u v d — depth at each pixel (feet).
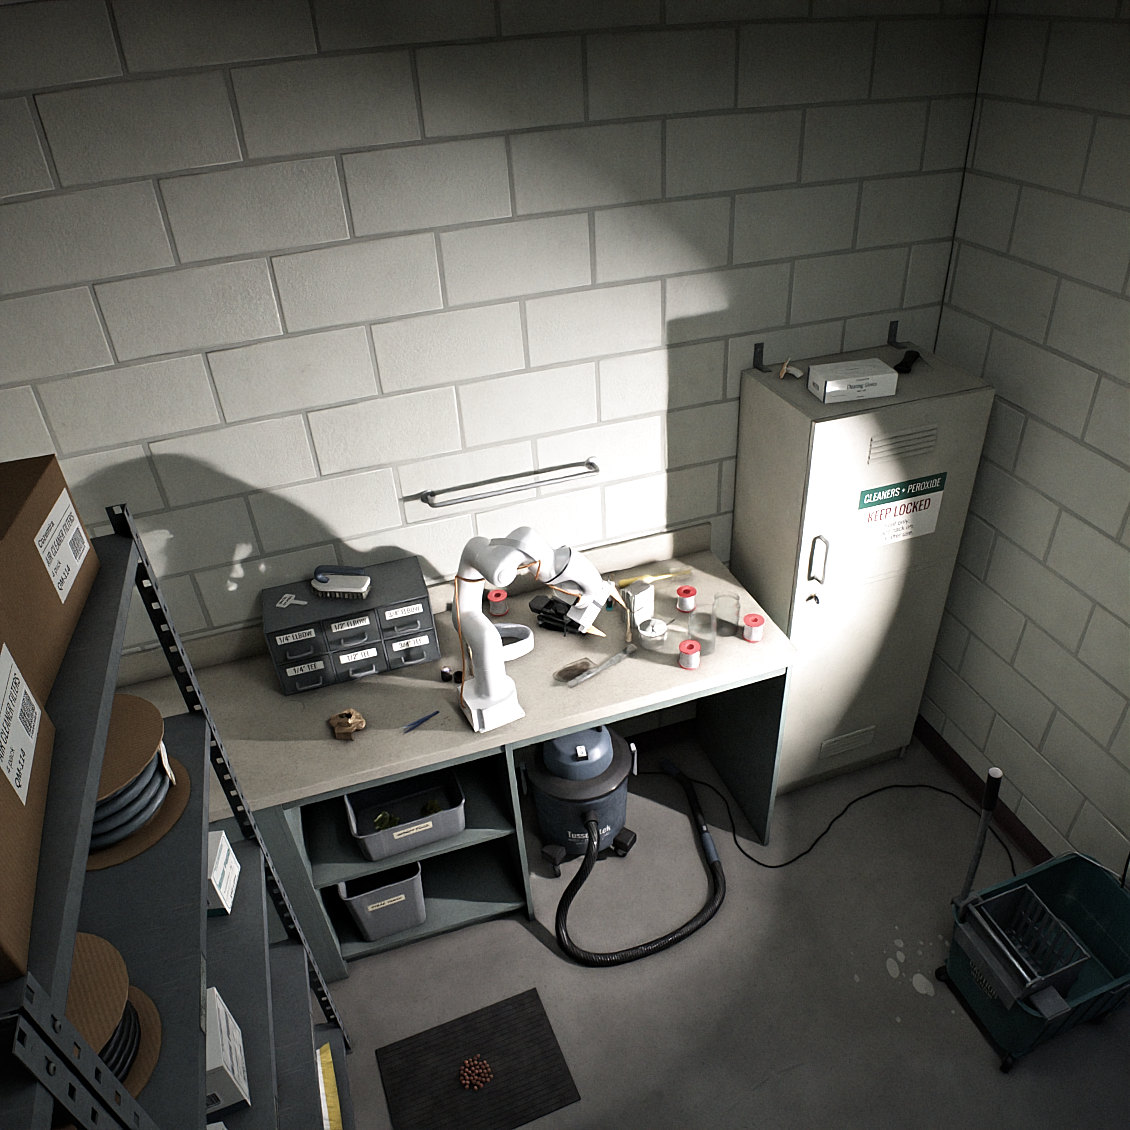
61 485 4.032
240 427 7.095
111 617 3.983
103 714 3.479
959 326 8.474
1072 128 6.626
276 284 6.584
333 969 8.359
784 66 6.861
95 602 4.095
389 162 6.363
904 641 9.160
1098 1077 7.161
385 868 7.831
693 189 7.202
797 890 9.041
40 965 2.483
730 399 8.467
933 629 9.211
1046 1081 7.186
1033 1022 6.711
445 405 7.565
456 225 6.774
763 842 9.529
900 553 8.395
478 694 7.235
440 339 7.232
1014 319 7.750
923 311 8.613
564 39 6.269
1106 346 6.846
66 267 6.042
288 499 7.579
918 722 10.687
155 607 7.726
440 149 6.425
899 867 9.181
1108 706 7.658
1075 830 8.373
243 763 7.068
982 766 9.646
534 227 6.971
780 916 8.798
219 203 6.148
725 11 6.495
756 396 8.097
